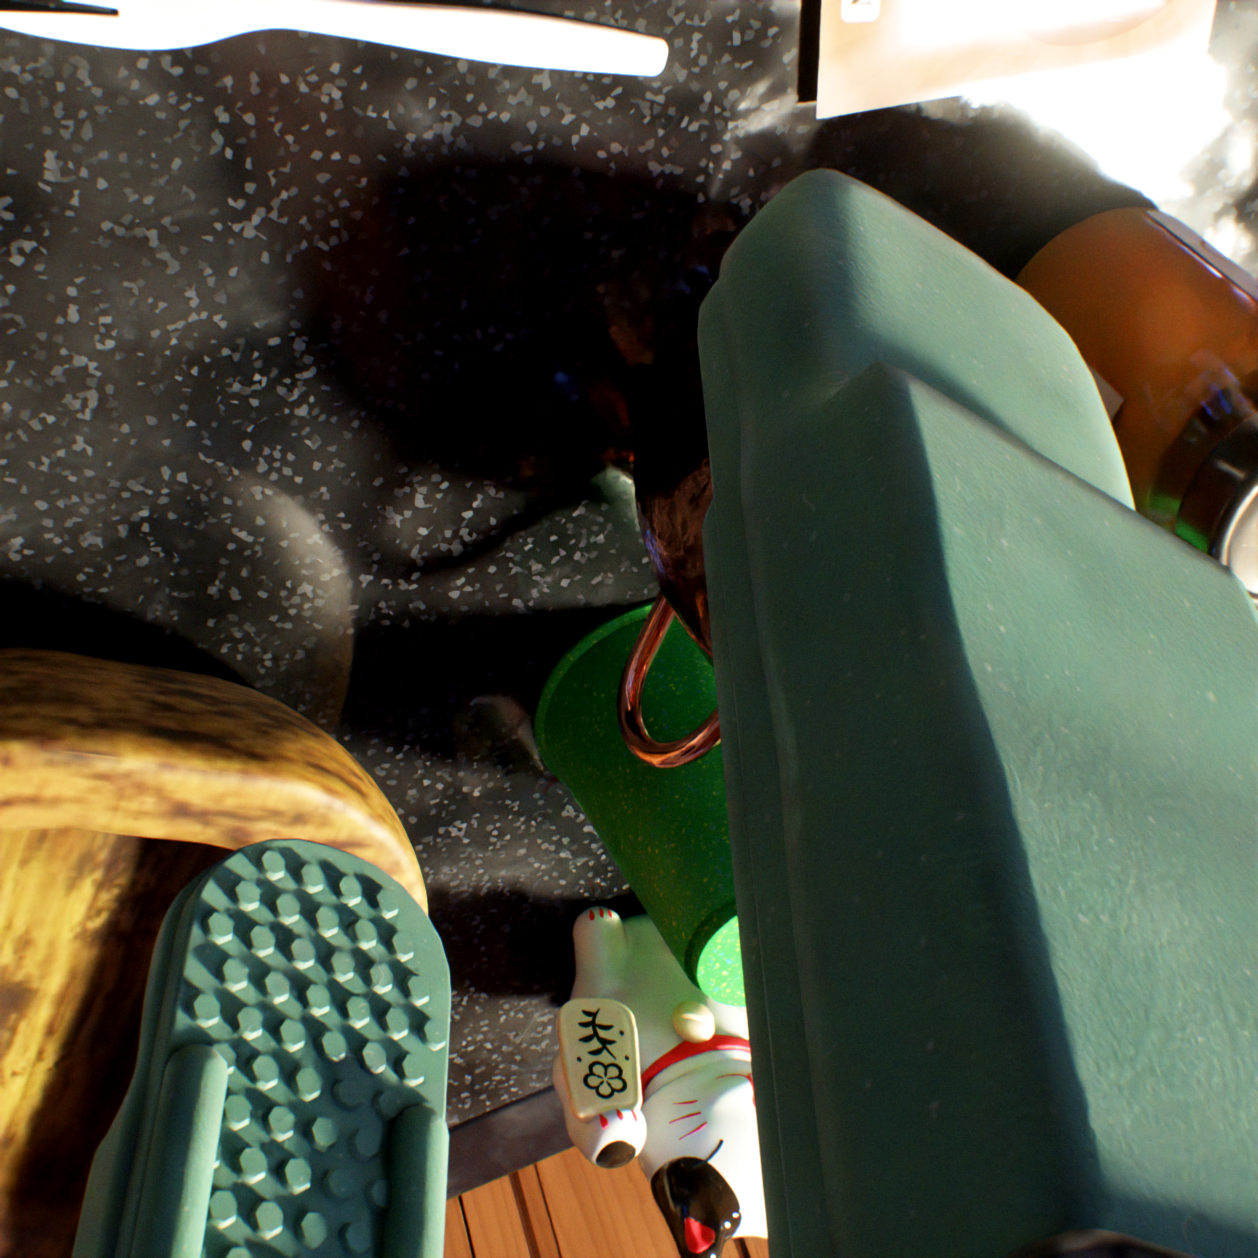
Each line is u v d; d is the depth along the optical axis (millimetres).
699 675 458
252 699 411
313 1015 144
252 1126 134
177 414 390
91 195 351
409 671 464
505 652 471
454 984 562
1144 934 60
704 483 361
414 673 466
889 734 65
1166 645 77
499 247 388
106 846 454
